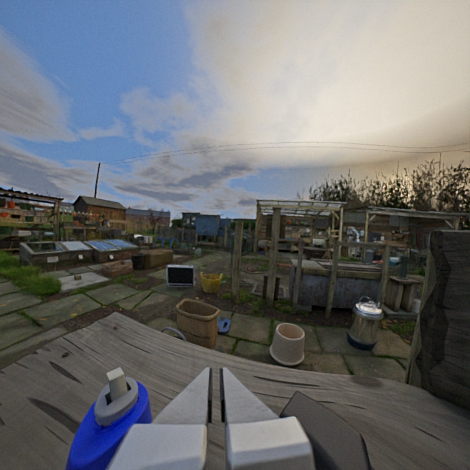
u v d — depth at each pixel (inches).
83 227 171.48
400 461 3.57
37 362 5.18
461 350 4.75
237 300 83.79
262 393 5.48
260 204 268.77
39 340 33.54
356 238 256.67
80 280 80.47
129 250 160.93
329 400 4.91
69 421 3.73
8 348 31.59
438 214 173.20
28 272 71.08
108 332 8.02
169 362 6.79
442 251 4.89
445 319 4.84
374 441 3.77
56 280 67.89
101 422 2.63
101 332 7.80
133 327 9.09
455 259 4.75
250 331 57.16
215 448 3.44
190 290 93.59
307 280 74.13
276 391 5.59
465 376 4.75
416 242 230.51
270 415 2.01
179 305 48.36
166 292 86.71
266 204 265.93
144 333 8.72
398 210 184.49
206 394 2.58
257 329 58.67
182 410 2.05
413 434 4.04
